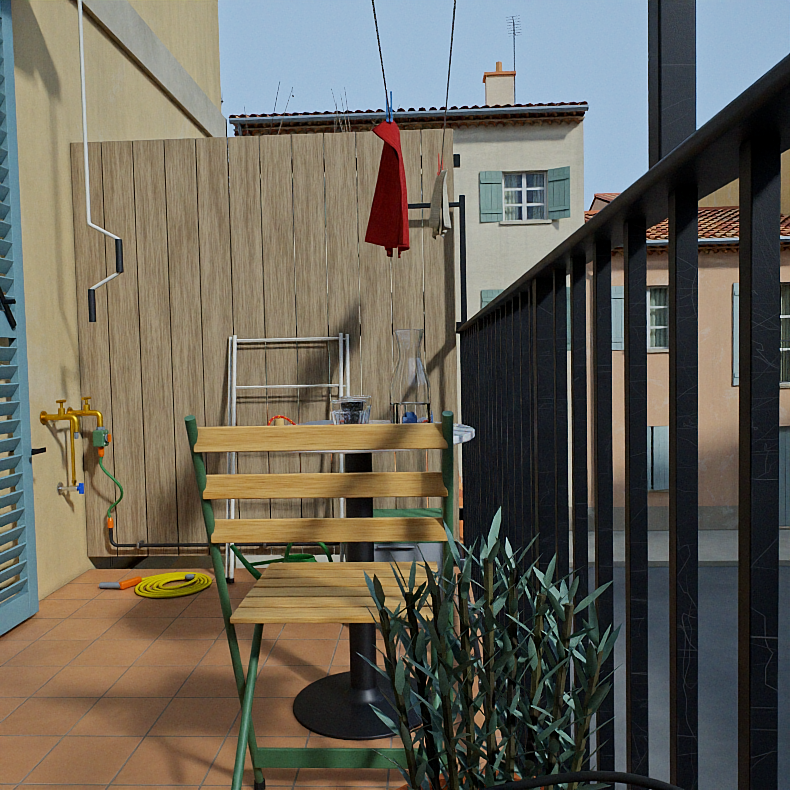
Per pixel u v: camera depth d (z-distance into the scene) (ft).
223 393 10.203
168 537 10.345
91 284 10.216
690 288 1.469
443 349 10.024
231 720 5.996
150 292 10.181
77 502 10.163
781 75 0.905
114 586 9.496
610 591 2.191
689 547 1.495
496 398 5.252
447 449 3.693
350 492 3.832
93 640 7.790
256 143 10.006
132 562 12.007
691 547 1.495
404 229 6.195
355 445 3.696
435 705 4.353
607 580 2.190
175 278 10.154
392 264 10.000
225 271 10.116
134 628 8.115
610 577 2.189
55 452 9.587
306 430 3.704
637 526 1.838
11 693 6.575
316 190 9.999
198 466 3.797
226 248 10.099
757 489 1.147
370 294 10.035
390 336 10.051
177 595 9.142
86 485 10.365
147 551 10.377
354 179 9.967
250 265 10.095
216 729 5.855
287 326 10.112
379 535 3.959
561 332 2.833
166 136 13.995
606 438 2.169
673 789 0.902
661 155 1.507
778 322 1.132
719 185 1.447
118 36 11.612
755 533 1.150
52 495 9.490
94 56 10.961
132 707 6.259
